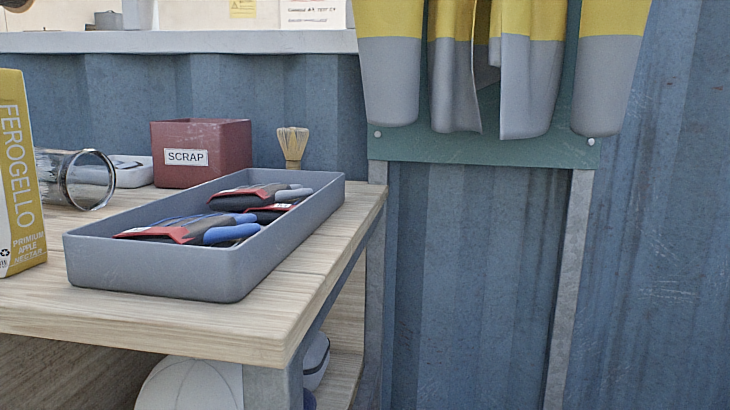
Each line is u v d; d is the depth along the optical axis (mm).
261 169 782
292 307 391
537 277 963
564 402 996
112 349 740
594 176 883
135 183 843
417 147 884
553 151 841
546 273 949
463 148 869
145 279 401
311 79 939
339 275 526
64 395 648
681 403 950
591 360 982
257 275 426
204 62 971
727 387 946
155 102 1050
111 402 745
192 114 1004
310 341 438
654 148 886
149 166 879
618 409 1015
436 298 995
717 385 933
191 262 388
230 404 628
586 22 671
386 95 752
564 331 928
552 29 732
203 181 834
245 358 354
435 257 975
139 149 1066
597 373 998
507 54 661
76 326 377
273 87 993
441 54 731
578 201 867
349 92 944
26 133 440
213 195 618
